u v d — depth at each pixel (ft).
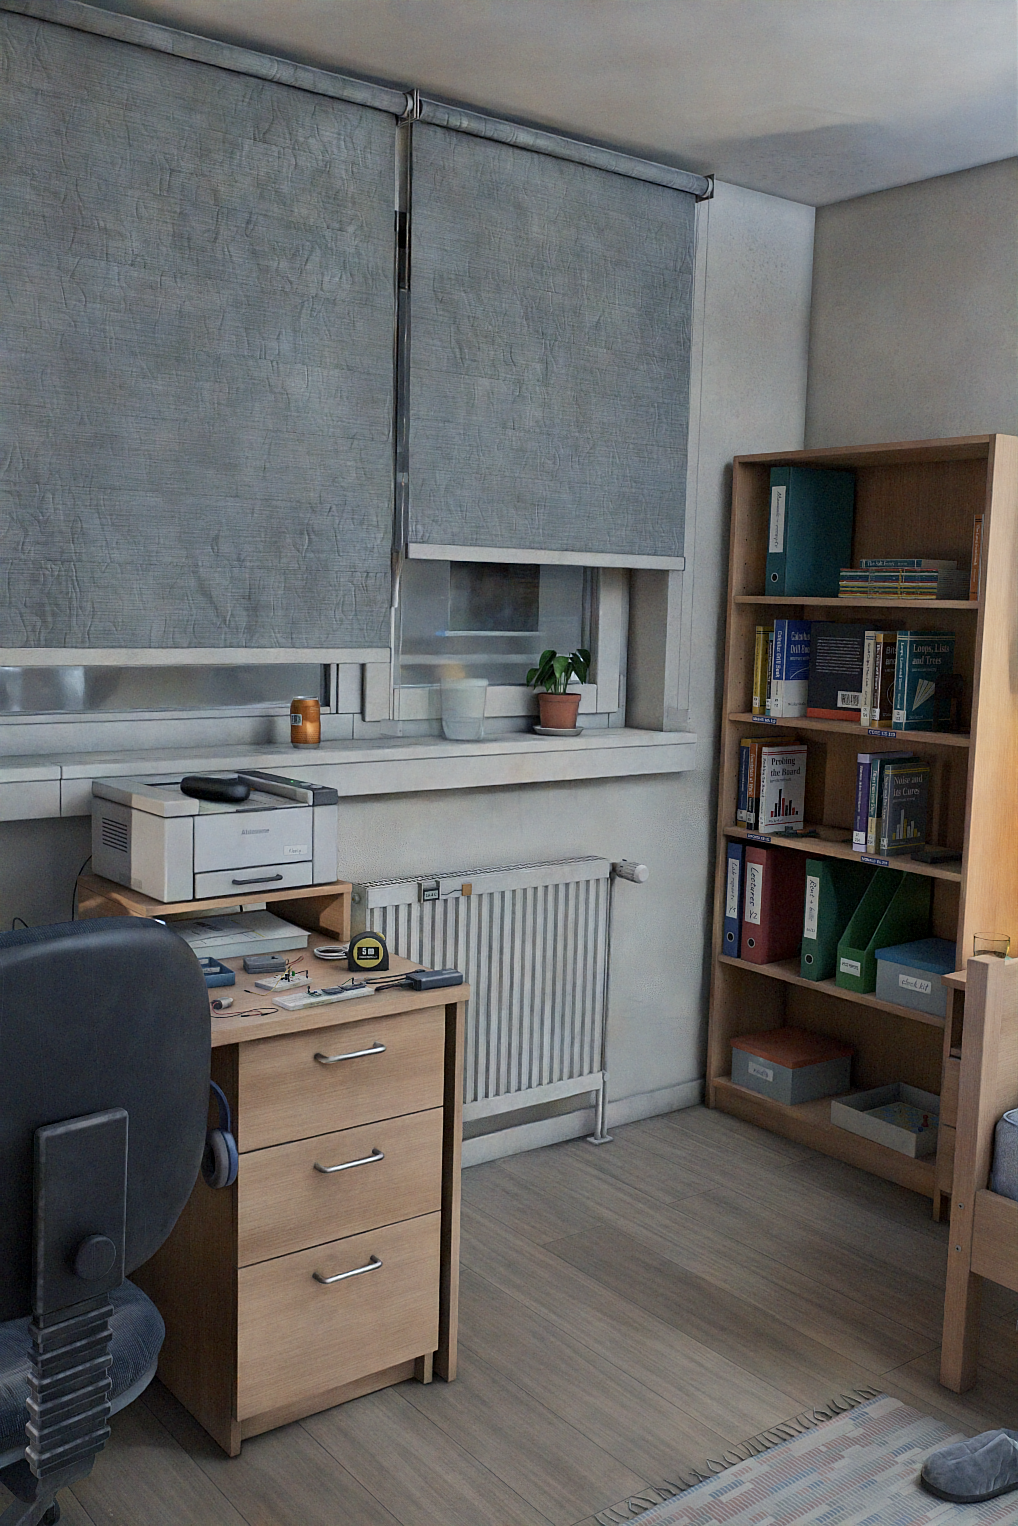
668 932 12.768
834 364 12.804
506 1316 9.218
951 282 11.795
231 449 9.577
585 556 11.514
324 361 9.935
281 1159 7.539
